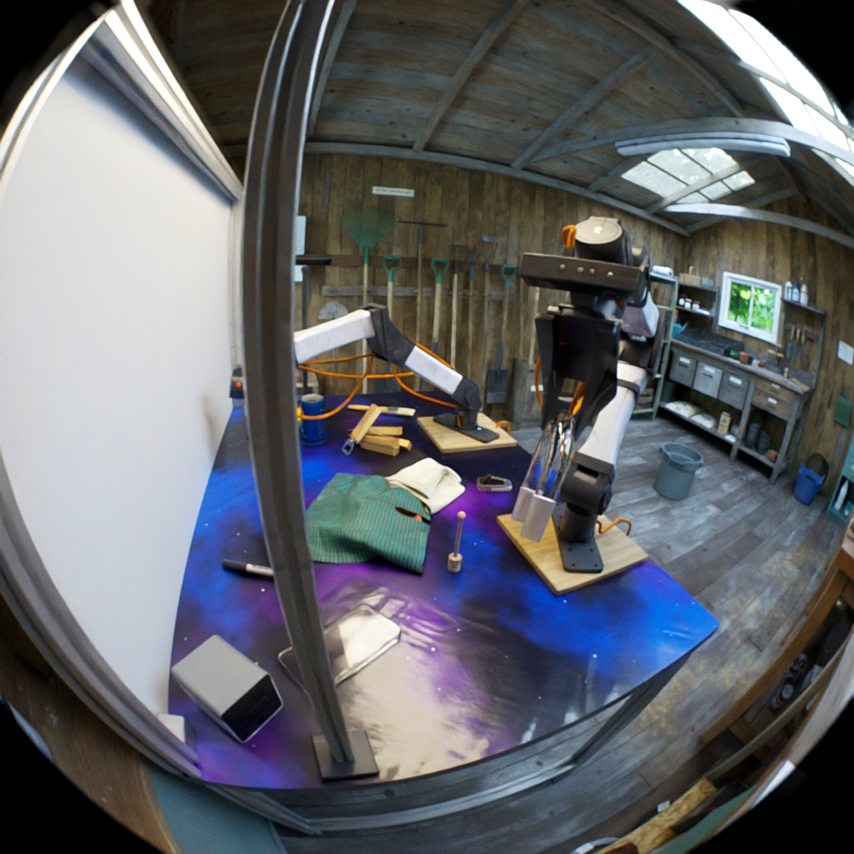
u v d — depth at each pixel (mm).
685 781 517
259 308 130
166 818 106
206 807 254
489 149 2513
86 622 195
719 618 1270
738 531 1889
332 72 1566
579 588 559
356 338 849
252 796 283
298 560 170
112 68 109
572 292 374
